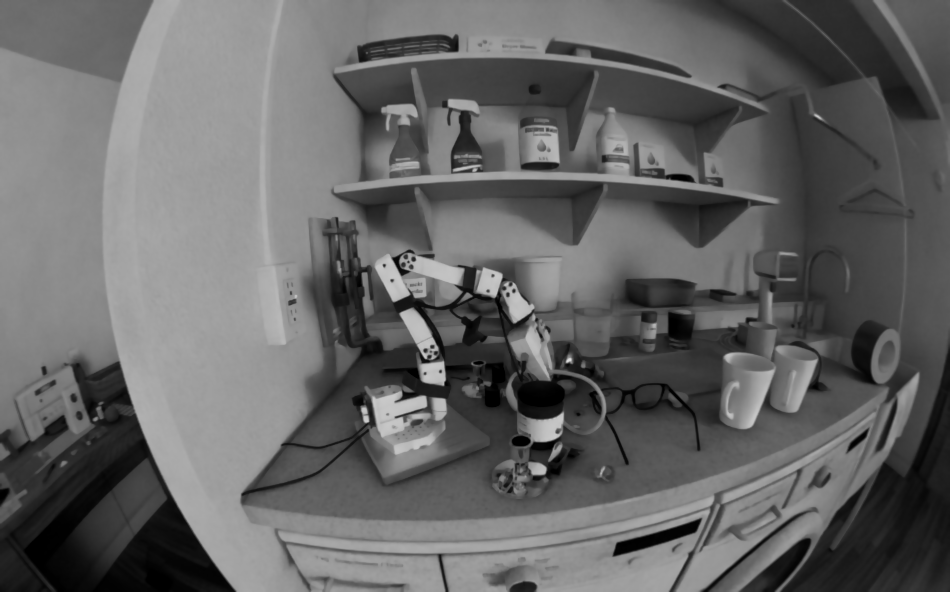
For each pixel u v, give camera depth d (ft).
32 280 1.202
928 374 1.732
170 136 0.671
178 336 0.812
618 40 2.730
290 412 1.538
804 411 1.276
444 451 1.327
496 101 2.803
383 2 2.513
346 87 2.192
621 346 2.681
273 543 1.138
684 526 1.131
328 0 1.590
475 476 1.229
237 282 1.164
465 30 2.674
